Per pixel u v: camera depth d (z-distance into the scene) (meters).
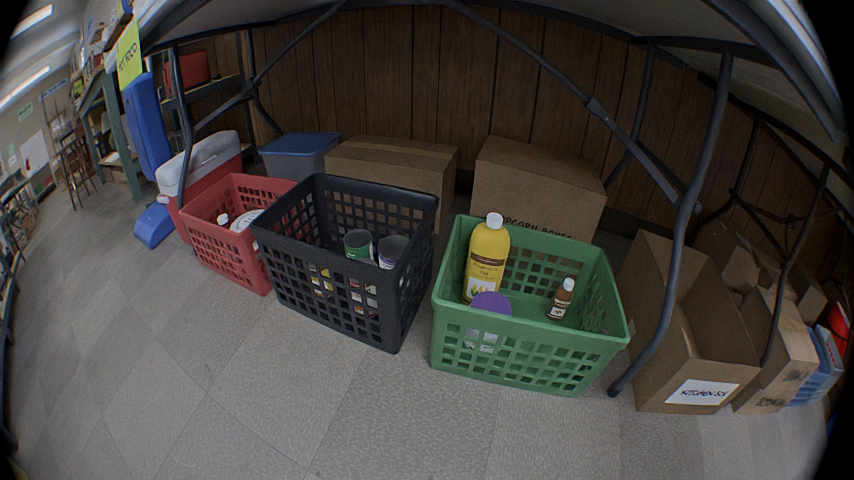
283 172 1.291
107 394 0.367
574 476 0.371
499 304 0.561
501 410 0.493
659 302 0.468
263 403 0.479
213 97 1.248
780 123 0.194
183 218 0.647
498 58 0.785
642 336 0.511
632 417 0.434
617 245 0.900
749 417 0.289
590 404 0.478
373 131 1.097
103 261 0.753
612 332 0.426
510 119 0.891
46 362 0.297
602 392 0.494
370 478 0.396
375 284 0.475
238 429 0.426
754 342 0.326
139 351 0.496
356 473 0.401
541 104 0.820
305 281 0.563
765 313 0.301
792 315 0.238
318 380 0.535
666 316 0.354
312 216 0.754
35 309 0.412
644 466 0.343
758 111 0.281
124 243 0.859
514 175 0.702
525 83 0.800
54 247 0.814
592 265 0.580
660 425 0.399
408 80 0.932
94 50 1.340
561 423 0.458
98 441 0.263
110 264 0.743
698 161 0.285
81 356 0.403
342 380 0.540
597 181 0.679
